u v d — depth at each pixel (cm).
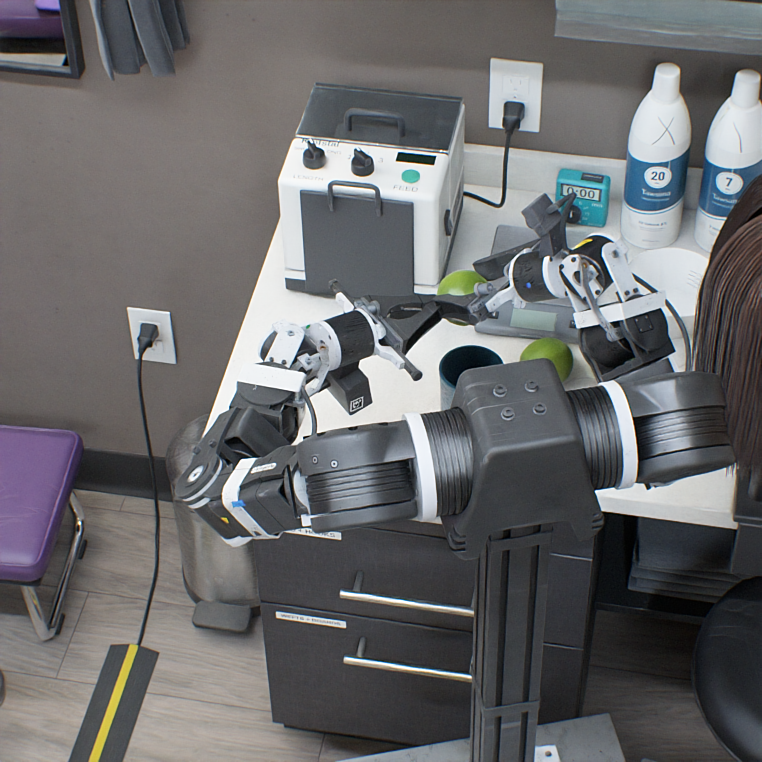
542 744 233.6
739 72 232.0
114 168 273.1
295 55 251.9
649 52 240.5
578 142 253.2
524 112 249.8
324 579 252.5
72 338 301.6
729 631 240.8
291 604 258.1
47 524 291.3
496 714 200.0
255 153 265.8
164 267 285.9
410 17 243.8
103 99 264.1
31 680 299.3
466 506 171.5
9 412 318.3
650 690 295.6
